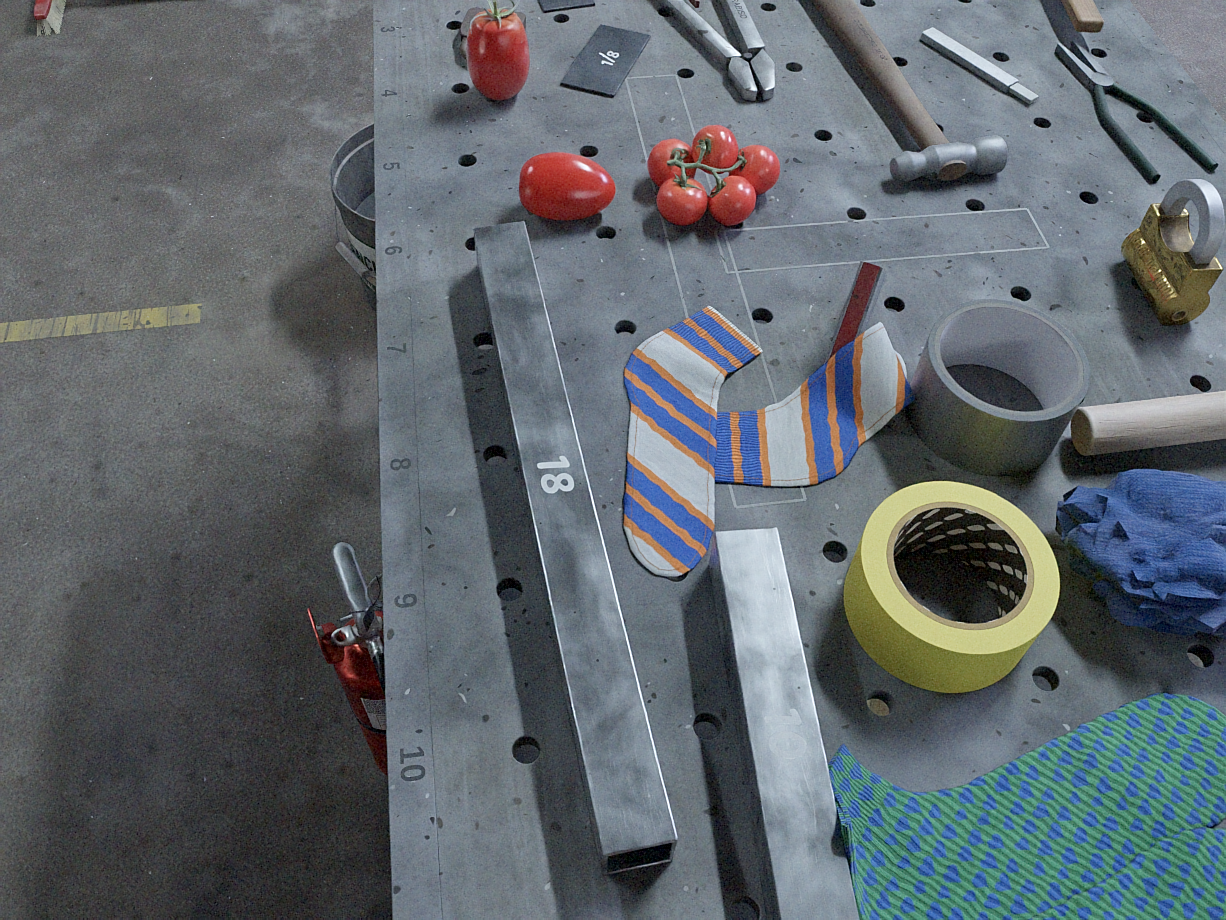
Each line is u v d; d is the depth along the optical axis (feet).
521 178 2.670
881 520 2.039
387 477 2.273
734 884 1.797
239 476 5.679
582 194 2.662
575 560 2.020
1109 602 2.063
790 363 2.491
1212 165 2.945
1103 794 1.880
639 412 2.384
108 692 4.936
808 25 3.331
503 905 1.767
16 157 7.203
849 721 1.975
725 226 2.810
